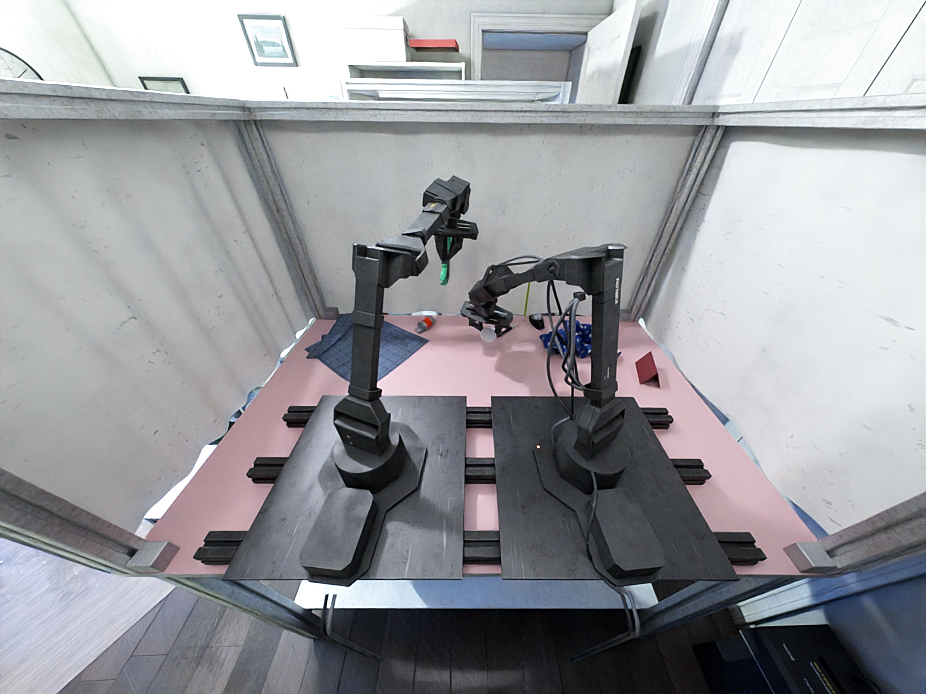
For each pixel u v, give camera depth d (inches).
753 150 26.67
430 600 38.26
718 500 23.33
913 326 17.19
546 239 38.15
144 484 21.76
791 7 36.95
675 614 32.57
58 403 17.15
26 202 15.63
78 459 18.18
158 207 22.35
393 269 17.55
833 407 20.71
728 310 29.17
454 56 83.51
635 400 29.20
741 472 25.21
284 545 19.06
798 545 19.74
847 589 30.59
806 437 22.19
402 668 39.68
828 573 19.39
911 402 16.99
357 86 54.75
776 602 37.83
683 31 53.36
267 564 18.25
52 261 16.67
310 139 31.50
